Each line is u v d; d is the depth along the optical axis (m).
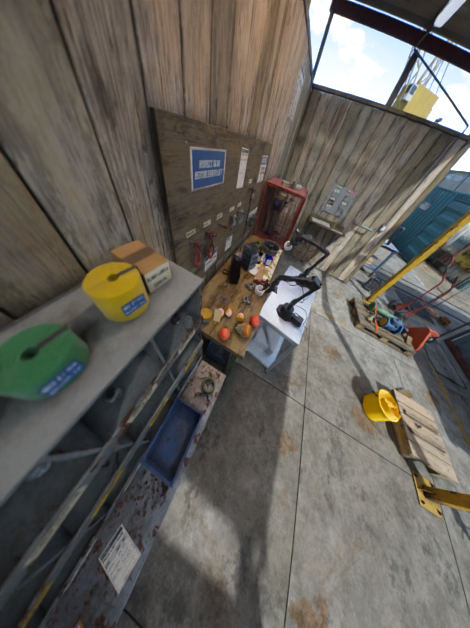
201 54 0.471
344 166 2.517
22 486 0.327
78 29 0.248
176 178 0.554
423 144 1.979
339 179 2.644
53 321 0.336
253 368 1.870
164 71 0.399
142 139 0.422
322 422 1.649
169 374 0.611
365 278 4.185
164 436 0.798
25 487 0.327
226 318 1.131
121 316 0.355
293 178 2.958
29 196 0.280
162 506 0.658
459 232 6.291
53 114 0.266
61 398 0.260
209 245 0.964
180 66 0.430
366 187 2.535
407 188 2.303
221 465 1.277
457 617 0.972
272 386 1.782
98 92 0.306
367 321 2.731
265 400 1.671
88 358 0.304
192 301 0.633
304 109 2.266
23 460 0.208
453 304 4.576
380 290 3.140
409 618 0.948
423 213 6.184
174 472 0.725
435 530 1.260
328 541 1.121
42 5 0.209
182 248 0.764
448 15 1.079
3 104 0.217
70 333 0.274
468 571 1.126
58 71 0.250
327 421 1.669
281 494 1.239
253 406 1.610
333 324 2.685
